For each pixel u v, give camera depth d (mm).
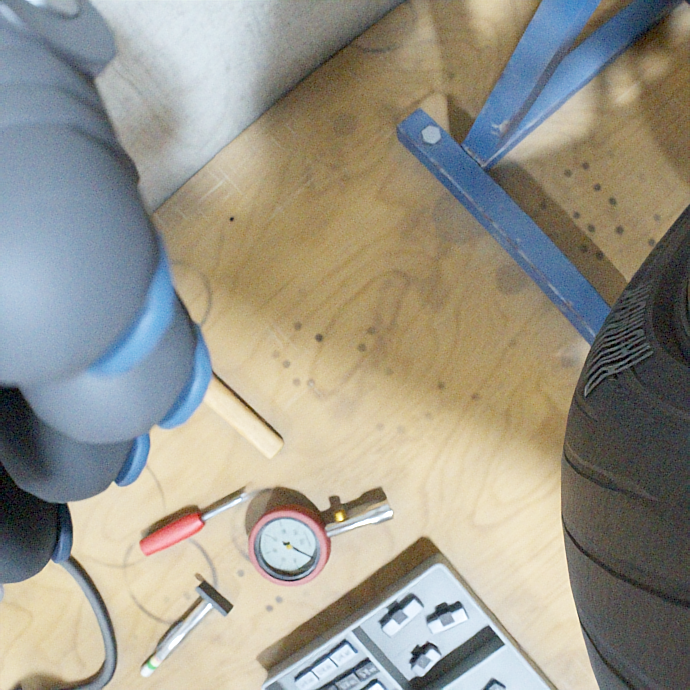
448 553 409
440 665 399
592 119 423
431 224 431
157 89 344
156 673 426
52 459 65
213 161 455
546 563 400
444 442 416
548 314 415
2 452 66
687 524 62
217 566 428
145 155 393
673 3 398
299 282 439
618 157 418
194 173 461
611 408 121
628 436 99
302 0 367
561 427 407
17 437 65
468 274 424
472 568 406
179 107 376
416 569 401
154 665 418
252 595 423
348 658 401
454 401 418
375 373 426
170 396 56
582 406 148
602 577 81
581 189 419
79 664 434
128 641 431
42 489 67
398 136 429
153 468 440
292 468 428
